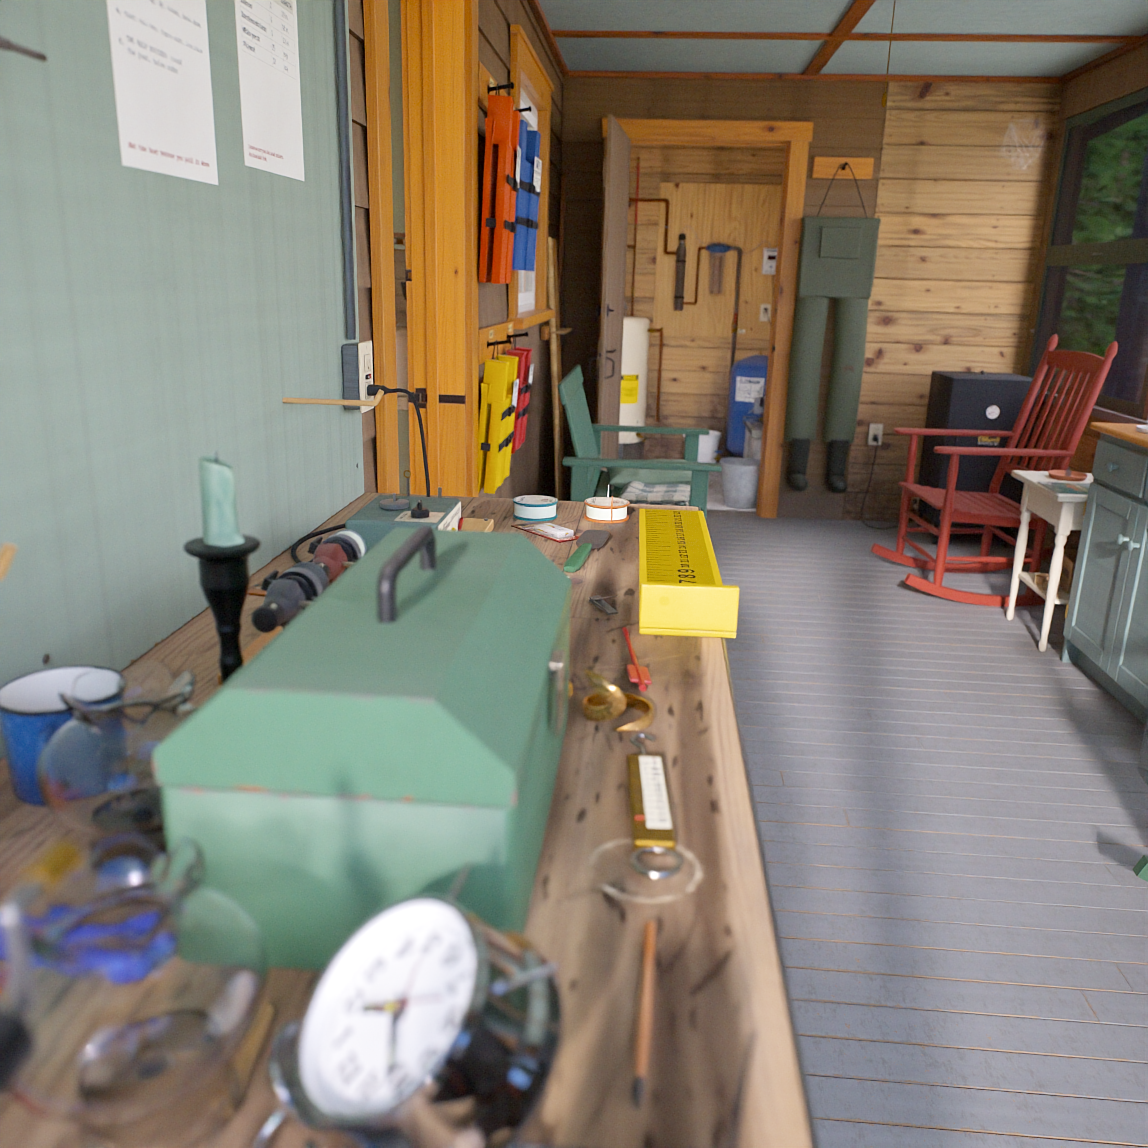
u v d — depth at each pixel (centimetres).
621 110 518.4
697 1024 54.7
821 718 309.7
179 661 103.0
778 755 285.0
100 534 94.5
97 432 93.1
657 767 80.8
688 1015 55.4
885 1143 157.1
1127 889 225.5
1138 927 212.2
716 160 679.9
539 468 500.9
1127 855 239.1
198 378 113.3
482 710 55.9
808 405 541.0
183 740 54.3
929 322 535.2
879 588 443.8
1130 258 419.8
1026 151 508.2
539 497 170.2
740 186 681.6
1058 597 369.9
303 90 141.6
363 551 116.7
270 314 133.5
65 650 89.7
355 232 169.0
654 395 727.7
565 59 488.3
